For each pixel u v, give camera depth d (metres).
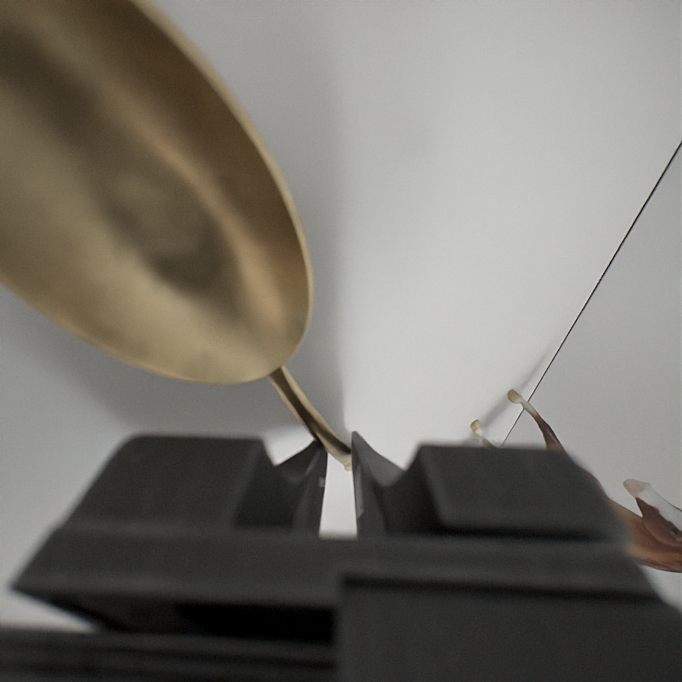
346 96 0.067
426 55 0.070
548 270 0.168
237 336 0.085
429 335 0.151
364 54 0.064
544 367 0.296
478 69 0.077
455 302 0.143
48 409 0.081
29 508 0.100
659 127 0.131
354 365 0.137
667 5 0.092
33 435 0.084
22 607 0.134
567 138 0.109
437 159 0.089
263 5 0.052
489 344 0.195
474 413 0.282
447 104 0.079
